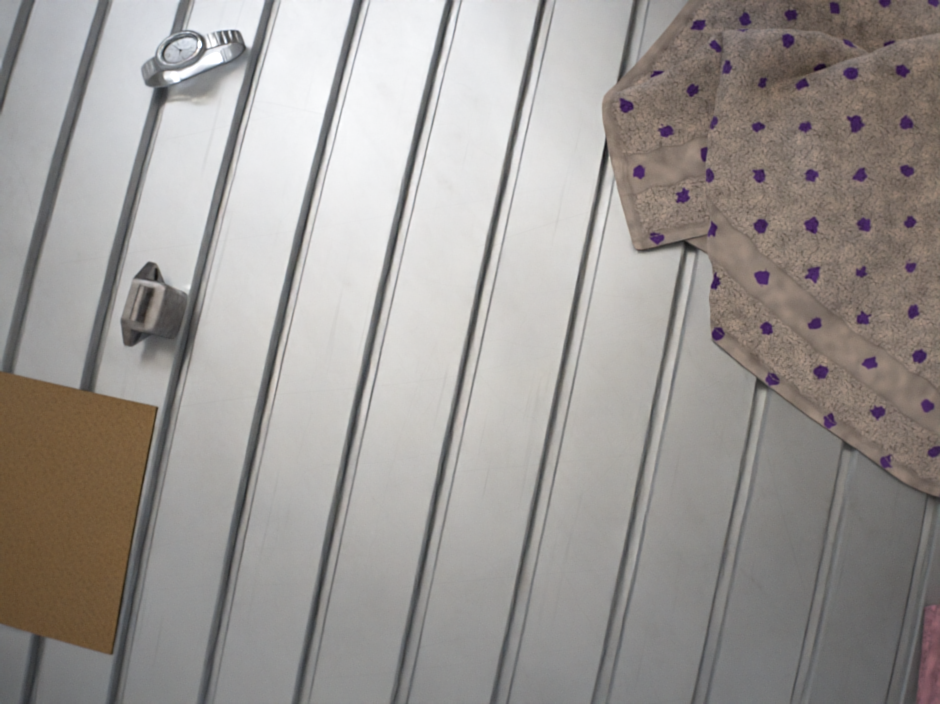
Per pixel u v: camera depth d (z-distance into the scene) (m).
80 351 0.658
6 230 0.669
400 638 0.633
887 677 0.622
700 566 0.633
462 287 0.657
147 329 0.618
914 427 0.621
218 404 0.652
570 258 0.657
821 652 0.625
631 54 0.684
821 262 0.634
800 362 0.642
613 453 0.643
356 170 0.667
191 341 0.669
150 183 0.670
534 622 0.632
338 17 0.680
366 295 0.658
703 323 0.650
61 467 0.646
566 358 0.662
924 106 0.619
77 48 0.683
